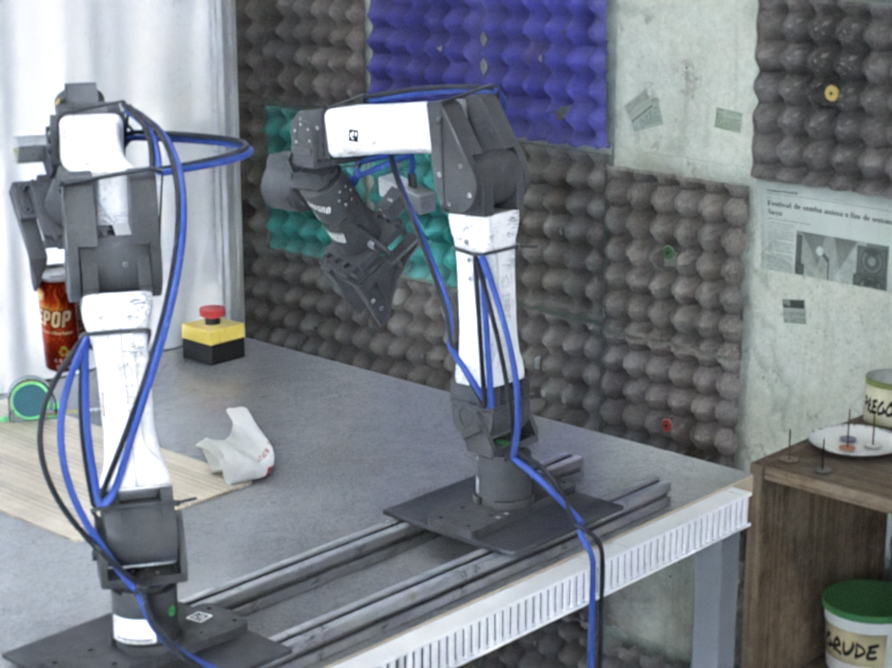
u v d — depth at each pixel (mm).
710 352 3223
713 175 3182
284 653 1801
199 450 2478
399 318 3740
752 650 2780
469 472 2395
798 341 3130
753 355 3199
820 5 2933
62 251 2762
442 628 1946
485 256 2081
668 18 3180
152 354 1747
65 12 2688
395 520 2150
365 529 2123
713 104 3153
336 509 2269
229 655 1792
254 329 4064
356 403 2673
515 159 2093
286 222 3905
